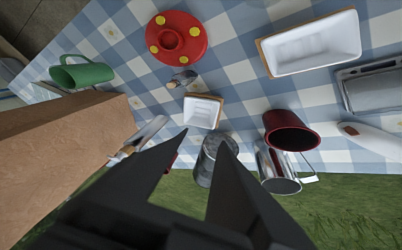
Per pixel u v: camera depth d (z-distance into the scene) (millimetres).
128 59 316
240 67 254
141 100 380
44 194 227
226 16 217
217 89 293
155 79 326
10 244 201
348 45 163
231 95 292
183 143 436
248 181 66
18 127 216
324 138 286
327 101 244
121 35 287
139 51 296
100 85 394
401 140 219
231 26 222
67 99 335
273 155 272
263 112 293
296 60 204
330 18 150
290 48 198
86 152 293
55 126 233
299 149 228
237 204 59
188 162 491
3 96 1359
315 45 186
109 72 336
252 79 260
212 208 74
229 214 60
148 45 256
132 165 50
